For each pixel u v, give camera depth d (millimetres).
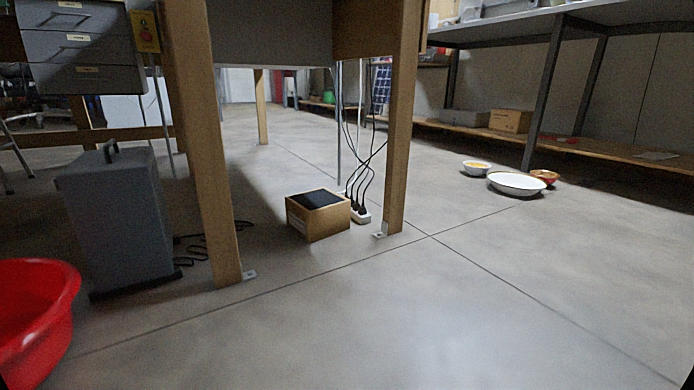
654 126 1695
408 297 727
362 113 4352
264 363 549
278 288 753
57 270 605
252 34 995
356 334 618
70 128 3051
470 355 571
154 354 562
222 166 655
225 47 965
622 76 1783
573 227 1091
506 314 674
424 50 842
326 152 2175
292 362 553
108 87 1341
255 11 978
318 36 1114
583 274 820
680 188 1526
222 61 974
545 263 869
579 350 583
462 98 2818
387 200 979
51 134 1693
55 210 1164
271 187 1457
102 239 645
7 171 1634
